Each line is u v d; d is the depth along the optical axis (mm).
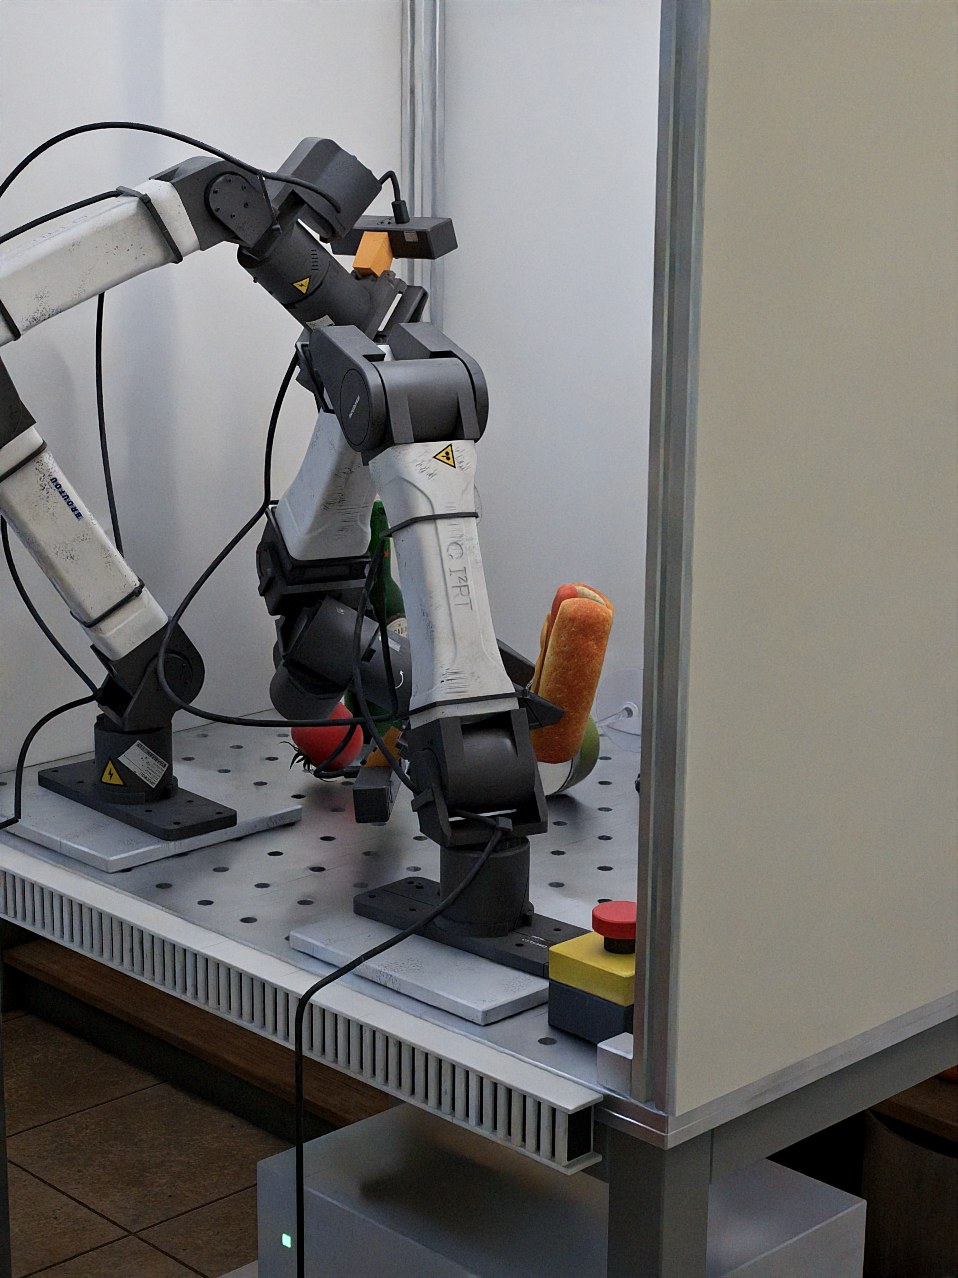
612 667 2250
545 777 2031
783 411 1393
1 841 1929
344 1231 1924
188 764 2132
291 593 1895
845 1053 1569
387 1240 1887
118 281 1855
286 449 2263
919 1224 2549
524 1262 1835
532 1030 1567
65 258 1832
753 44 1317
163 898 1801
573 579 2267
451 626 1675
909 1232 2561
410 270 2317
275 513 1907
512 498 2308
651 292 2141
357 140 2256
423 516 1681
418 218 1988
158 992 3434
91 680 2152
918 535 1511
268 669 2297
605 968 1530
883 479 1474
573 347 2219
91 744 2165
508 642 2344
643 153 2121
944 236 1473
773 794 1453
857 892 1534
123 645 1911
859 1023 1563
